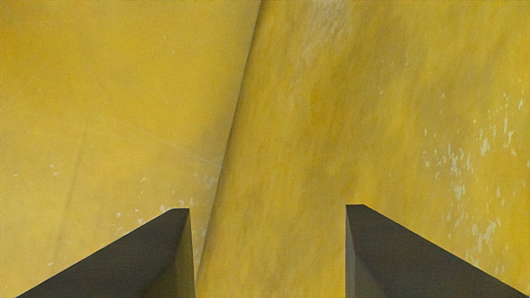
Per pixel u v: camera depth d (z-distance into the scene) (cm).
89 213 130.1
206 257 131.4
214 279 126.9
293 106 117.9
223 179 132.7
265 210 117.8
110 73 131.5
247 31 136.0
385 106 97.7
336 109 107.4
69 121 130.0
